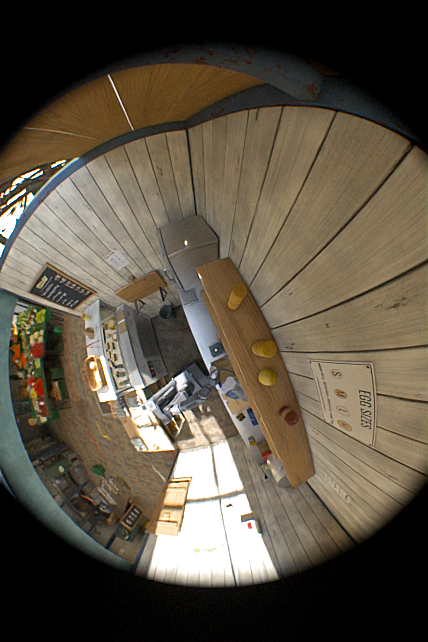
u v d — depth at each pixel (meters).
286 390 0.406
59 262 0.377
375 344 0.085
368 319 0.096
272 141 0.069
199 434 1.546
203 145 0.195
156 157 0.252
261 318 0.496
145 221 0.604
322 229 0.125
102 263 0.677
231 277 0.550
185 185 0.480
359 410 0.097
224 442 1.418
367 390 0.090
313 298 0.218
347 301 0.134
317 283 0.192
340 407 0.156
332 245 0.124
